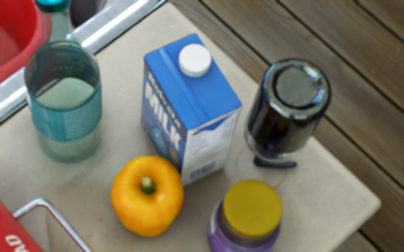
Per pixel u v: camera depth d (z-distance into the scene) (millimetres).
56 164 938
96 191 924
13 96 974
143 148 948
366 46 2006
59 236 900
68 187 926
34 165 937
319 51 1999
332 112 1924
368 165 1863
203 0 2063
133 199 831
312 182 931
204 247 895
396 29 2028
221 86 809
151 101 868
